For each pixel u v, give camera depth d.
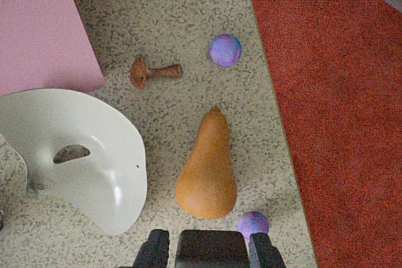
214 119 0.445
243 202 0.483
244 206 0.483
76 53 0.394
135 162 0.420
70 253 0.466
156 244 0.211
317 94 1.247
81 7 0.454
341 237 1.278
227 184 0.420
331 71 1.248
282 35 1.228
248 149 0.480
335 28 1.242
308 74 1.242
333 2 1.238
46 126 0.418
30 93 0.384
